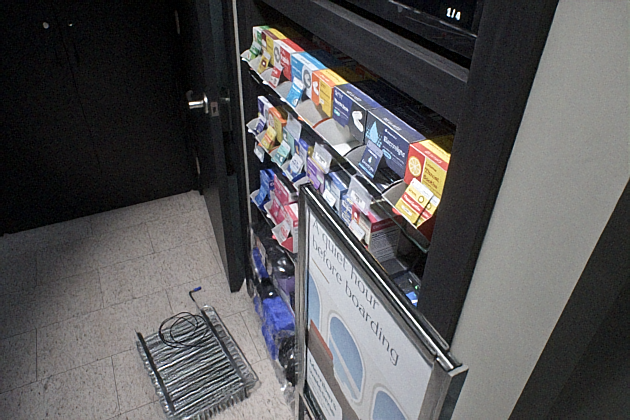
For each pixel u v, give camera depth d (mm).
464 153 673
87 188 2834
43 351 2136
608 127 489
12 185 2633
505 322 708
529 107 573
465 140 665
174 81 2704
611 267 594
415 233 1271
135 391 1983
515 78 560
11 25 2222
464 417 876
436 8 692
